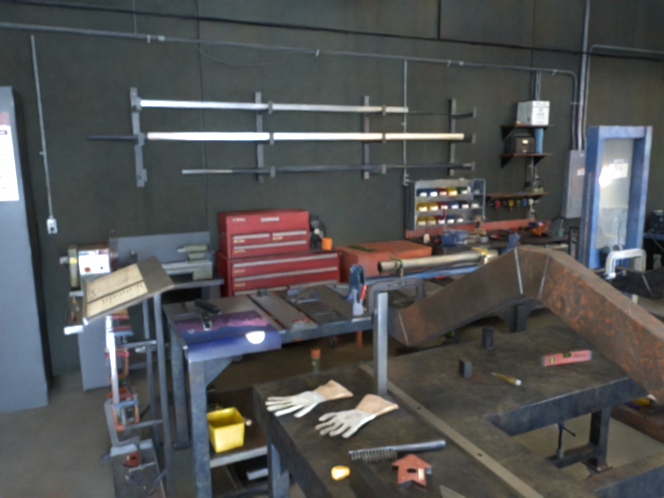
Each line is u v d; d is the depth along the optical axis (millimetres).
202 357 2545
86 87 4212
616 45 6555
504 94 5951
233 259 4456
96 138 4084
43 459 3233
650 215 7327
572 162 6416
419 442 1517
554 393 1869
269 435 1819
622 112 6782
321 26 4940
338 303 3219
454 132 5689
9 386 3785
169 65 4443
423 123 5568
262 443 2845
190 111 4570
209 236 4749
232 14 4590
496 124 5970
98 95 4256
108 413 2729
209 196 4752
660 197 7357
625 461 3139
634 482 1407
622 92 6726
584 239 3802
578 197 6548
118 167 4401
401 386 1938
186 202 4676
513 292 1256
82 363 4062
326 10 4936
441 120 5655
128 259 4490
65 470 3117
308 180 5126
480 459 1444
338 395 1839
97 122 4283
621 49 6601
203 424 2649
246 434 2938
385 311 1811
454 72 5630
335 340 4950
